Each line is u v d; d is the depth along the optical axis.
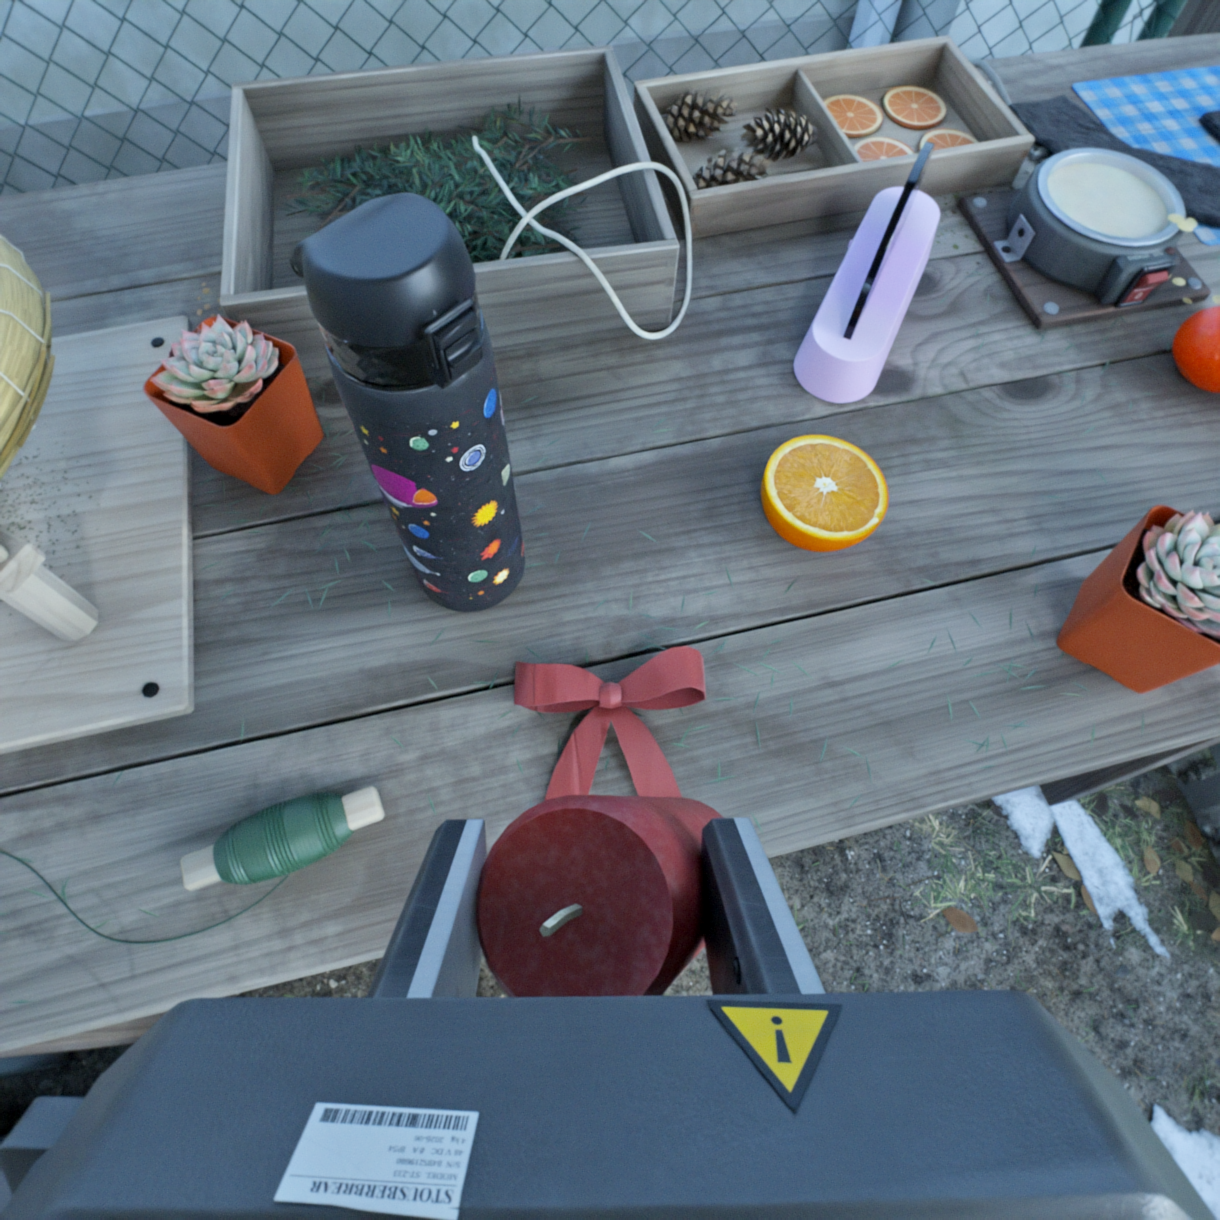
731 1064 0.074
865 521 0.465
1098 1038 1.102
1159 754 0.992
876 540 0.507
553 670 0.439
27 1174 0.076
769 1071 0.073
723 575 0.494
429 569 0.431
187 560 0.483
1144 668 0.441
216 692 0.455
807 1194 0.062
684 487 0.523
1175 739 0.450
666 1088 0.072
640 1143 0.067
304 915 0.403
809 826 0.426
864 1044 0.076
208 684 0.458
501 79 0.624
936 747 0.447
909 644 0.475
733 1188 0.063
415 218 0.278
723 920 0.121
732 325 0.589
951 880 1.196
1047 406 0.559
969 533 0.510
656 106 0.676
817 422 0.549
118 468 0.510
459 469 0.351
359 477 0.523
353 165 0.621
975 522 0.514
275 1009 0.080
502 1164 0.065
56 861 0.412
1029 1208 0.062
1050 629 0.480
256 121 0.616
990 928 1.166
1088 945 1.156
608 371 0.567
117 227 0.630
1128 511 0.520
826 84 0.701
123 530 0.489
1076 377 0.572
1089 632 0.445
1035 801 1.244
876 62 0.695
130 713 0.437
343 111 0.623
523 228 0.593
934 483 0.528
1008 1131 0.067
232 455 0.479
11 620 0.461
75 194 0.647
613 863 0.128
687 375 0.566
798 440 0.488
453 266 0.277
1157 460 0.539
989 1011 0.080
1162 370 0.576
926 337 0.587
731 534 0.508
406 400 0.305
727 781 0.437
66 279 0.603
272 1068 0.073
